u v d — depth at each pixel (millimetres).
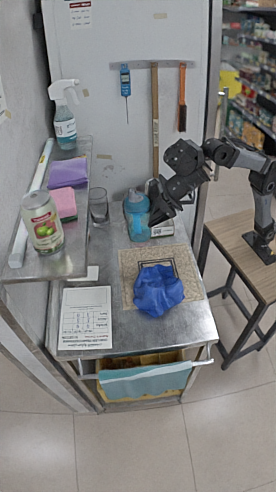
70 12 639
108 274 895
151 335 736
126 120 953
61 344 720
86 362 1244
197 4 648
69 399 1016
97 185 1144
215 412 1268
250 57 2518
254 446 1093
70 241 534
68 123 760
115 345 719
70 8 628
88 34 706
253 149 752
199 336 725
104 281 875
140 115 944
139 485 1002
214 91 893
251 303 1754
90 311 796
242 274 1029
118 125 965
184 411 1290
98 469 1068
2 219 515
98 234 1030
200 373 1444
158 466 1075
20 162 638
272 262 1027
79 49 740
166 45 758
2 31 450
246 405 1273
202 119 973
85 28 688
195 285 844
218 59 801
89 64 784
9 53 514
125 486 999
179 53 782
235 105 3111
